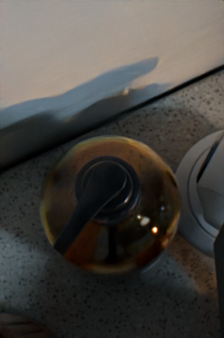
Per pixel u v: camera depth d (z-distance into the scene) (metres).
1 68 0.416
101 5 0.393
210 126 0.588
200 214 0.521
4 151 0.571
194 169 0.530
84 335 0.562
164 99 0.599
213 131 0.587
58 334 0.565
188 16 0.464
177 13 0.451
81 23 0.404
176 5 0.438
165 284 0.564
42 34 0.396
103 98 0.551
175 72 0.567
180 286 0.562
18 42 0.393
